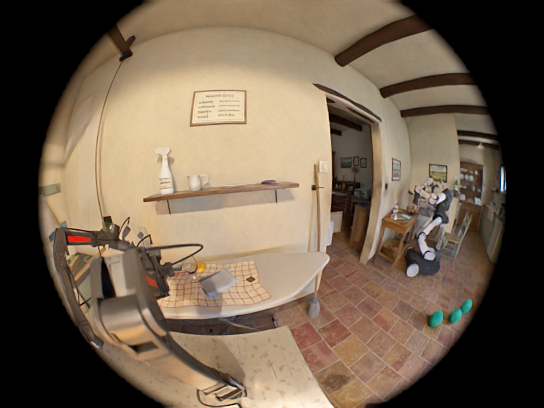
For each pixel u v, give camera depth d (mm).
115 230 302
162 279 250
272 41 596
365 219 1782
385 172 1315
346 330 690
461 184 1158
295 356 198
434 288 527
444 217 728
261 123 728
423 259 978
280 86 715
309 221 967
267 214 841
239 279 554
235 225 782
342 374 256
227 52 530
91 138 261
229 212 757
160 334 53
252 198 791
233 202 756
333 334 690
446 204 684
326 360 442
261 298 442
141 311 53
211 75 552
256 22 425
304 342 672
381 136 1200
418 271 914
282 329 308
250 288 499
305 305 1110
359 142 3091
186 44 389
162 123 523
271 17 373
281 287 505
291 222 913
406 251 1374
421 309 434
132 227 536
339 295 1155
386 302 813
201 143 636
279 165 814
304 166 875
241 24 429
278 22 433
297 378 117
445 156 934
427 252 910
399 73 612
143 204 558
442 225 892
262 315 1000
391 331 448
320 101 835
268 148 771
